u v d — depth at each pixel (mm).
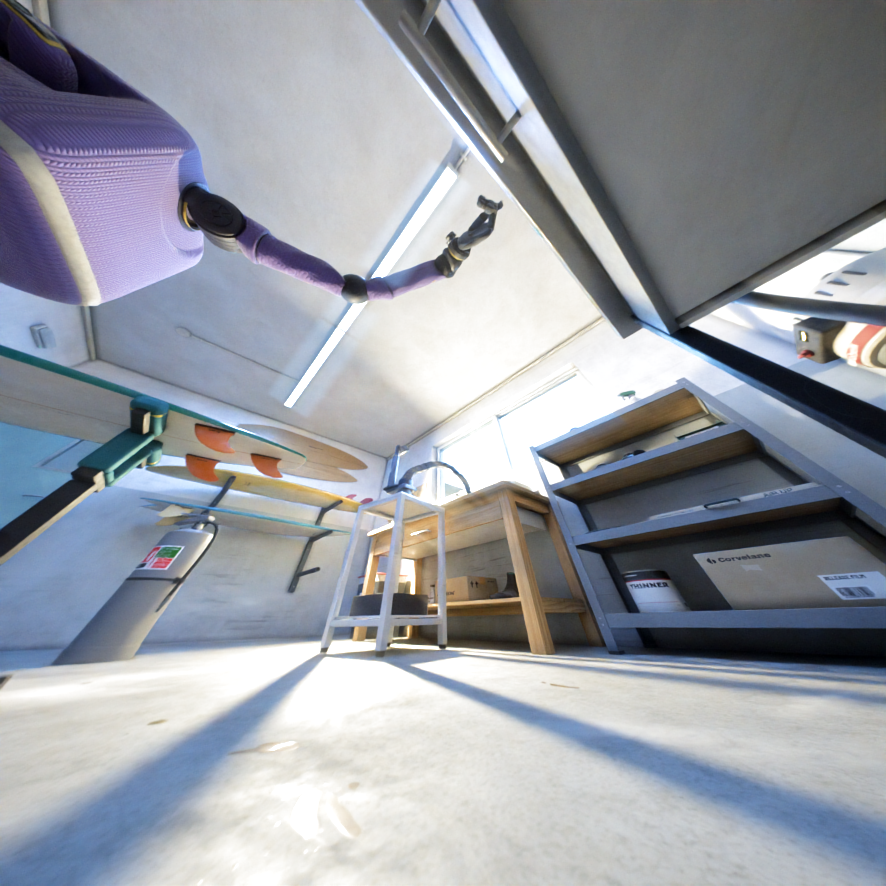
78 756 259
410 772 221
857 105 301
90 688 545
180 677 641
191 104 1385
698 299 483
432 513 1692
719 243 411
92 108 392
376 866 137
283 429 3512
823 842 146
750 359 408
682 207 374
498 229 1851
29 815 179
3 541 592
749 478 1137
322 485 3375
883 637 758
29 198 363
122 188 440
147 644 1791
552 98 287
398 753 253
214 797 194
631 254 411
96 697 475
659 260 429
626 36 263
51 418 835
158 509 2120
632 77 283
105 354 2649
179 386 3020
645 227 393
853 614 629
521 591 1087
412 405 3350
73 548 1864
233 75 1314
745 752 243
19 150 329
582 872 132
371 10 317
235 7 1169
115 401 783
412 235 1820
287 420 3558
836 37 265
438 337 2550
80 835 161
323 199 1705
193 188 566
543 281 2141
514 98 309
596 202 359
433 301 2261
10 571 1659
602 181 350
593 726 307
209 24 1201
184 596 2048
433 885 126
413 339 2564
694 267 439
